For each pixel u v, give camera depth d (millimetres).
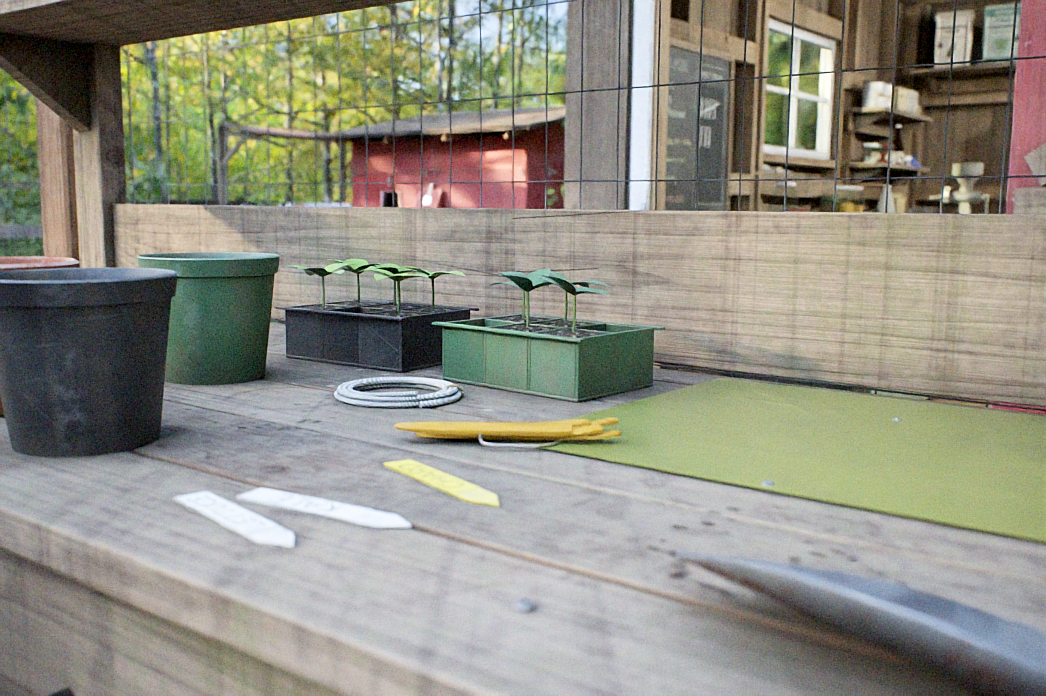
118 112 1456
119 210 1450
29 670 519
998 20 5657
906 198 6224
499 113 10088
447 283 1086
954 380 781
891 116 958
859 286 818
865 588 355
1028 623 358
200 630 393
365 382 794
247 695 406
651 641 341
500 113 10087
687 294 913
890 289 803
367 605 370
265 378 849
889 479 541
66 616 489
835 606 300
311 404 739
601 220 960
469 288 1068
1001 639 323
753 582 329
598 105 3444
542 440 624
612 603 374
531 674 316
